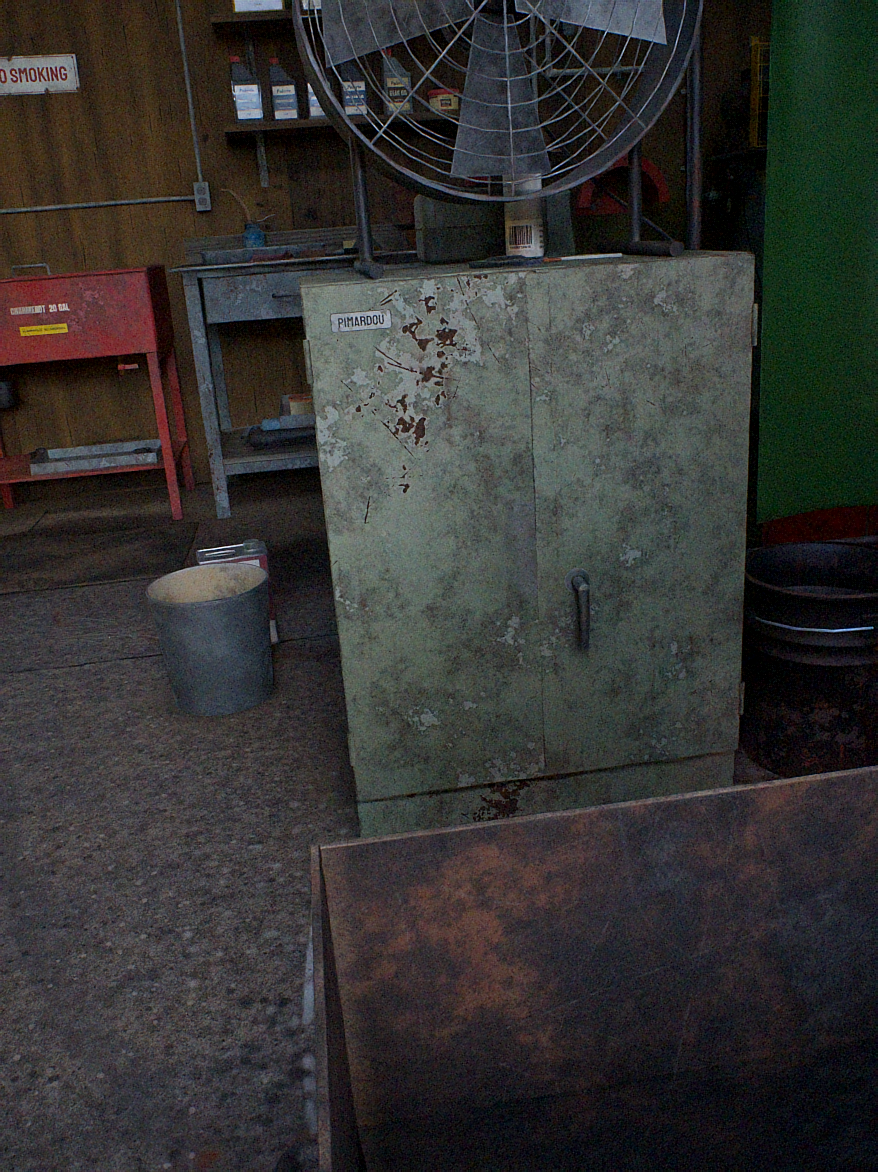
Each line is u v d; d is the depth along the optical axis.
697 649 1.632
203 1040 1.272
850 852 0.454
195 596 2.284
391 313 1.390
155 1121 1.156
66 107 3.726
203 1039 1.274
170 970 1.401
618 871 0.439
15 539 3.632
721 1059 0.485
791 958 0.470
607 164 1.480
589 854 0.434
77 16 3.634
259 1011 1.315
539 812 1.714
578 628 1.589
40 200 3.817
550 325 1.423
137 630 2.674
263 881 1.585
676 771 1.726
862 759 1.724
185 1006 1.332
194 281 3.430
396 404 1.432
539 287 1.403
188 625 2.067
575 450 1.492
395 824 1.681
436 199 1.639
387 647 1.553
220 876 1.605
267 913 1.508
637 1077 0.481
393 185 2.013
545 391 1.453
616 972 0.458
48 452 3.910
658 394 1.482
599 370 1.458
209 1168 1.092
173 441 4.102
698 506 1.550
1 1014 1.338
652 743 1.679
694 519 1.556
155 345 3.514
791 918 0.462
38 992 1.375
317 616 2.682
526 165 1.552
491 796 1.690
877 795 0.446
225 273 3.442
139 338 3.498
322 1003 0.329
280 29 3.677
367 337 1.396
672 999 0.468
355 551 1.495
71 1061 1.252
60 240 3.873
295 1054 1.241
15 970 1.421
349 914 0.426
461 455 1.470
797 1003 0.480
